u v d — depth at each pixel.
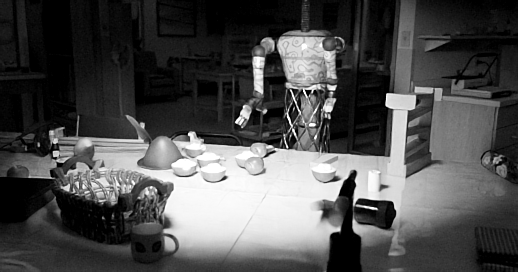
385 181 2.138
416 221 1.698
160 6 10.101
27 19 8.392
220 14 11.075
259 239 1.528
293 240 1.525
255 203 1.837
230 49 7.805
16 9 5.175
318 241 1.521
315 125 2.891
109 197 1.760
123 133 3.003
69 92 7.002
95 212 1.437
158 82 9.244
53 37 7.151
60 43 7.024
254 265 1.362
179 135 2.887
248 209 1.777
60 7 7.322
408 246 1.500
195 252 1.435
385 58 4.514
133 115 7.173
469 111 3.581
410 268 1.363
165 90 9.403
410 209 1.808
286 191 1.982
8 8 5.092
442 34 3.751
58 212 1.731
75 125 6.957
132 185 1.736
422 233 1.598
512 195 1.984
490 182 2.151
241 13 11.343
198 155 2.448
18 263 1.358
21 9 5.207
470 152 3.613
